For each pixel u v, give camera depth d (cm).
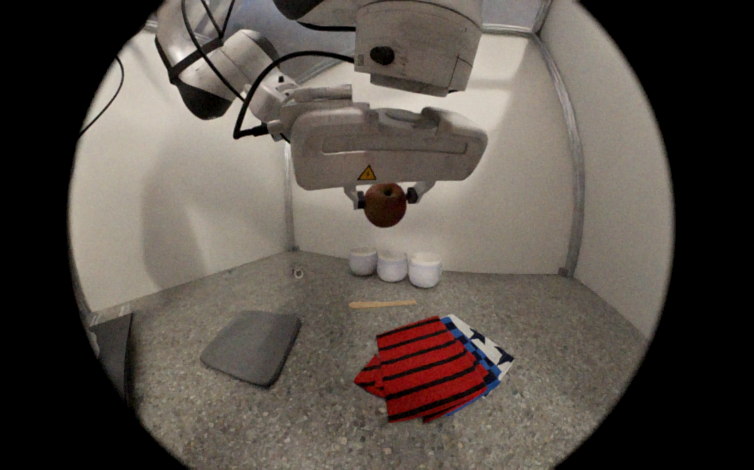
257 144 59.5
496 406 8.7
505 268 42.8
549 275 34.3
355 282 47.3
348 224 66.2
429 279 39.9
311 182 14.0
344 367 18.7
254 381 12.6
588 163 20.7
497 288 35.7
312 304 35.3
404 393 13.3
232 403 8.6
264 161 64.5
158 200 25.2
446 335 20.9
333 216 68.9
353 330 27.2
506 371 12.9
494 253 44.2
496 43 28.0
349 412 11.6
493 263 44.6
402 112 12.3
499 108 35.9
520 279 37.3
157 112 17.3
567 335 12.7
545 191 33.8
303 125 9.8
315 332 26.0
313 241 76.2
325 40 97.3
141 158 17.0
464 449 5.0
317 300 37.1
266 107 13.1
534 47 20.5
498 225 42.8
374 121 10.7
